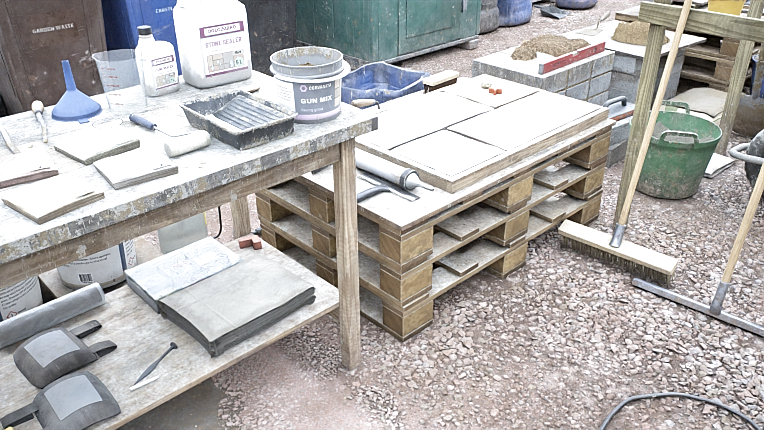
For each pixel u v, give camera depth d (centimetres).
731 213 295.9
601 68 357.6
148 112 175.9
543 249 269.2
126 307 198.0
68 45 360.3
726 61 399.5
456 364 210.9
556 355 214.7
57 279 227.9
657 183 303.2
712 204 303.3
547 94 283.4
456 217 234.3
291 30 456.8
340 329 204.1
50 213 125.2
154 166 140.8
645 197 308.6
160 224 143.8
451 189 213.7
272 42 450.9
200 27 183.7
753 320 229.5
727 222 288.6
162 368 174.9
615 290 245.2
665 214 294.4
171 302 188.5
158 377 171.1
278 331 187.8
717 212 296.7
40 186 133.8
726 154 350.2
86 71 372.3
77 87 372.7
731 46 396.1
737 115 362.0
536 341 220.4
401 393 199.7
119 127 166.7
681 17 228.9
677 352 215.3
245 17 191.8
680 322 229.0
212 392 200.6
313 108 165.6
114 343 182.3
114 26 395.7
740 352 215.4
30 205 126.8
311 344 219.7
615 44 382.5
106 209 129.7
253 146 154.6
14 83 350.4
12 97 368.4
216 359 177.8
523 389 201.4
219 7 185.6
